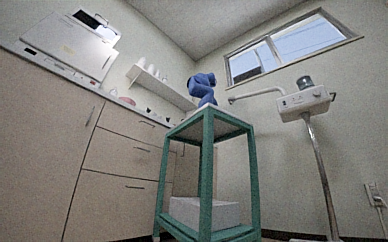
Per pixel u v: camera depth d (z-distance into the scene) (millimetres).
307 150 813
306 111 676
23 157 325
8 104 316
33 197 317
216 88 1731
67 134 459
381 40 642
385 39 623
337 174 637
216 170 1246
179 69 1956
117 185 565
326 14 1029
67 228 362
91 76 624
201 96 859
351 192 554
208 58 2159
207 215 350
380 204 436
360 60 722
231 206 502
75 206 408
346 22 848
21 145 328
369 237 422
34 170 342
